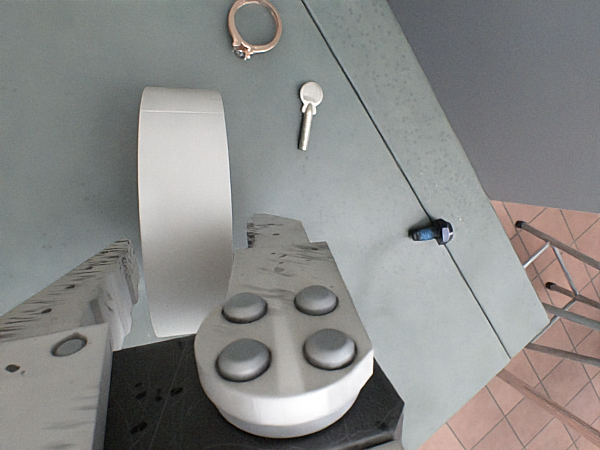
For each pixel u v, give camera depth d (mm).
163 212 79
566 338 1459
